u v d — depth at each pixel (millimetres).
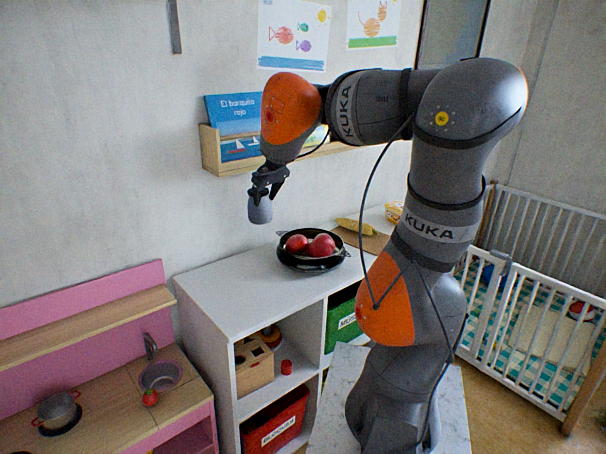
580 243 2308
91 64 933
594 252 2264
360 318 790
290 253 1283
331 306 1725
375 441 856
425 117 550
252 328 1063
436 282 719
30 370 1084
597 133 2102
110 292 1150
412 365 844
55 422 1034
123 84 993
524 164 2433
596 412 1758
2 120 865
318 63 1357
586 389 1528
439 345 819
